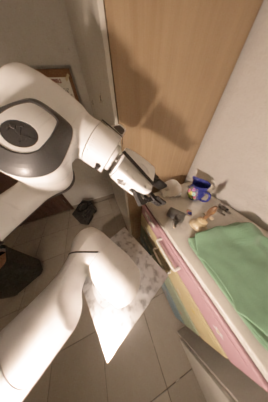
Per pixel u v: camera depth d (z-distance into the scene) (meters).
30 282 1.066
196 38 0.304
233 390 0.328
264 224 0.456
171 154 0.577
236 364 0.293
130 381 0.653
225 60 0.367
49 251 1.315
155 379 0.651
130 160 0.198
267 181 0.409
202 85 0.395
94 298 0.462
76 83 0.881
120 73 0.297
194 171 0.715
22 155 0.108
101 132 0.167
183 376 0.650
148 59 0.298
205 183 0.565
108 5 0.223
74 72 0.839
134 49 0.277
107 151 0.174
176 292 0.597
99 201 1.942
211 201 0.595
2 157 0.105
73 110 0.149
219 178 0.575
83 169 1.422
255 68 0.356
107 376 0.671
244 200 0.498
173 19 0.266
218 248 0.396
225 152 0.512
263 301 0.287
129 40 0.264
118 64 0.285
